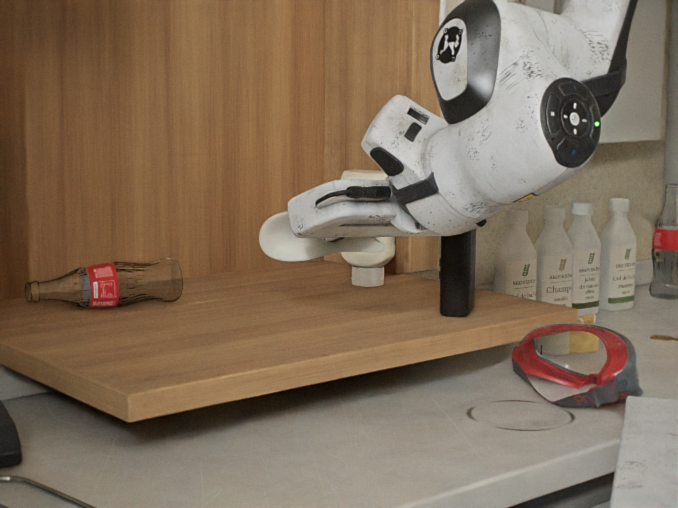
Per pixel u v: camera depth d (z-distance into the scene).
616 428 1.172
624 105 1.764
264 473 1.034
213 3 1.558
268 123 1.639
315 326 1.285
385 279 1.573
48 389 1.281
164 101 1.529
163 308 1.373
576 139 0.949
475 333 1.286
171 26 1.522
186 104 1.551
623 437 1.017
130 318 1.318
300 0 1.648
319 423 1.180
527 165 0.952
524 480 1.053
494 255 1.735
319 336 1.238
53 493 0.970
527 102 0.943
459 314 1.332
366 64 1.615
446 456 1.084
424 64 1.579
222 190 1.604
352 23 1.629
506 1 1.009
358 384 1.326
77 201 1.468
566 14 1.074
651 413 1.088
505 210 1.738
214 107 1.579
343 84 1.656
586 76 1.032
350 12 1.630
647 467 0.941
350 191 1.042
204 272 1.602
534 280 1.598
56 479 1.015
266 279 1.565
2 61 1.384
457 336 1.268
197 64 1.554
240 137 1.612
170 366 1.109
